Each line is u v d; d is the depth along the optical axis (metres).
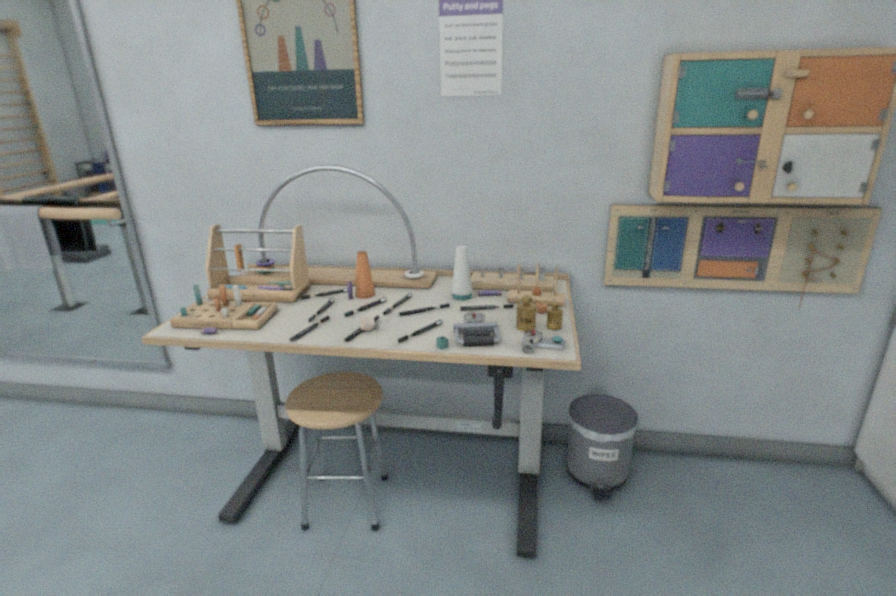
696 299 1.959
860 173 1.584
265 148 2.008
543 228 1.951
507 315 1.685
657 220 1.847
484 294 1.830
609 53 1.704
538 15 1.696
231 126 1.997
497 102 1.814
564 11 1.681
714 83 1.558
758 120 1.575
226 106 1.971
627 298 2.000
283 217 2.102
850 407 2.019
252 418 2.497
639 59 1.697
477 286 1.898
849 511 1.886
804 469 2.092
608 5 1.655
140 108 2.028
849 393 1.999
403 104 1.866
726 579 1.641
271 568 1.715
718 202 1.679
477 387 2.252
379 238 2.070
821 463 2.113
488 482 2.062
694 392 2.100
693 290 1.948
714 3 1.609
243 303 1.745
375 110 1.890
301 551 1.775
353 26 1.780
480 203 1.954
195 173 2.092
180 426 2.450
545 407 2.235
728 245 1.842
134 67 1.972
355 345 1.513
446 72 1.802
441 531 1.842
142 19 1.901
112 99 2.033
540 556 1.736
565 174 1.867
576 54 1.721
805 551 1.731
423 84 1.831
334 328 1.622
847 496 1.953
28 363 2.615
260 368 2.057
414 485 2.056
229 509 1.900
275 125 1.968
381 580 1.664
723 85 1.556
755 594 1.591
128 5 1.891
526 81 1.775
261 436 2.367
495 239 1.996
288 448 2.284
